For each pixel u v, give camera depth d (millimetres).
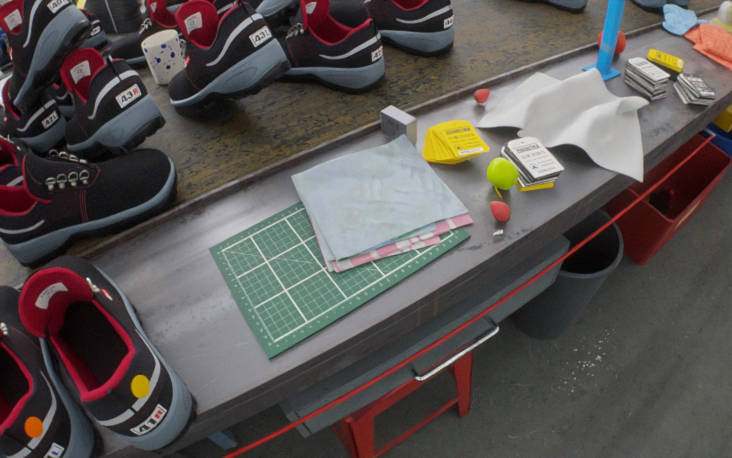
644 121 674
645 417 982
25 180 451
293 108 747
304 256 515
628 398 1031
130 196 541
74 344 411
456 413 1070
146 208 558
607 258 1043
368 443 782
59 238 521
